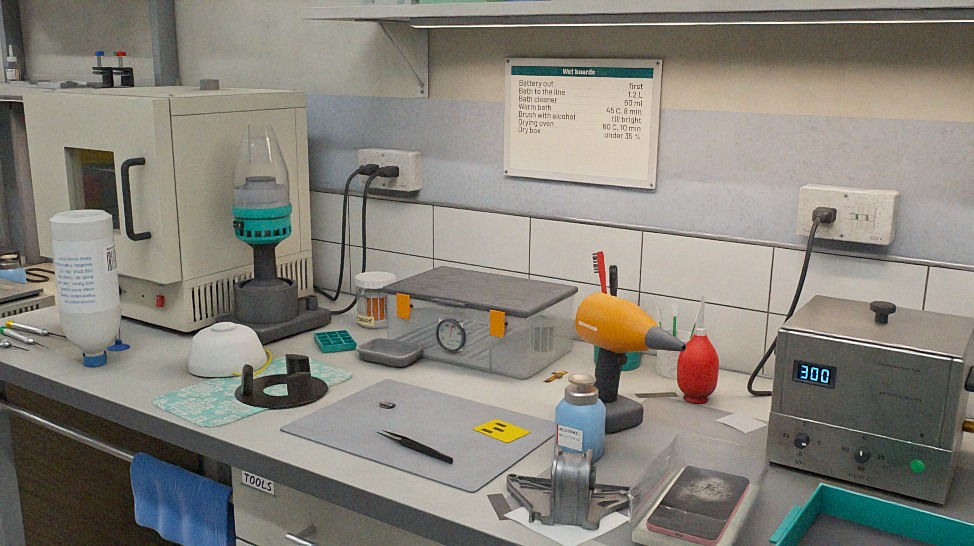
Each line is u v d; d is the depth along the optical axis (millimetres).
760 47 1255
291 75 1761
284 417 1178
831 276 1253
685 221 1367
